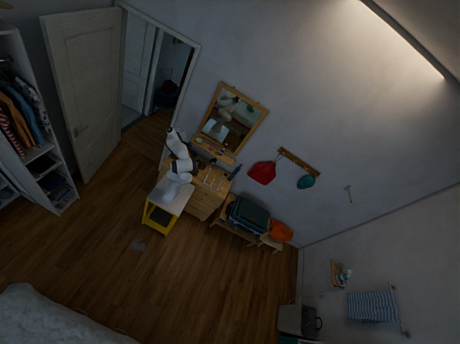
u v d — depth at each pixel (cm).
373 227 223.8
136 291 193.5
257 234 247.3
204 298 220.5
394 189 190.1
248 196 278.3
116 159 280.8
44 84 136.7
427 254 155.3
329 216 253.4
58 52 110.4
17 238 169.5
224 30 142.9
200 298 218.6
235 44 148.1
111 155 280.6
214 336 198.7
